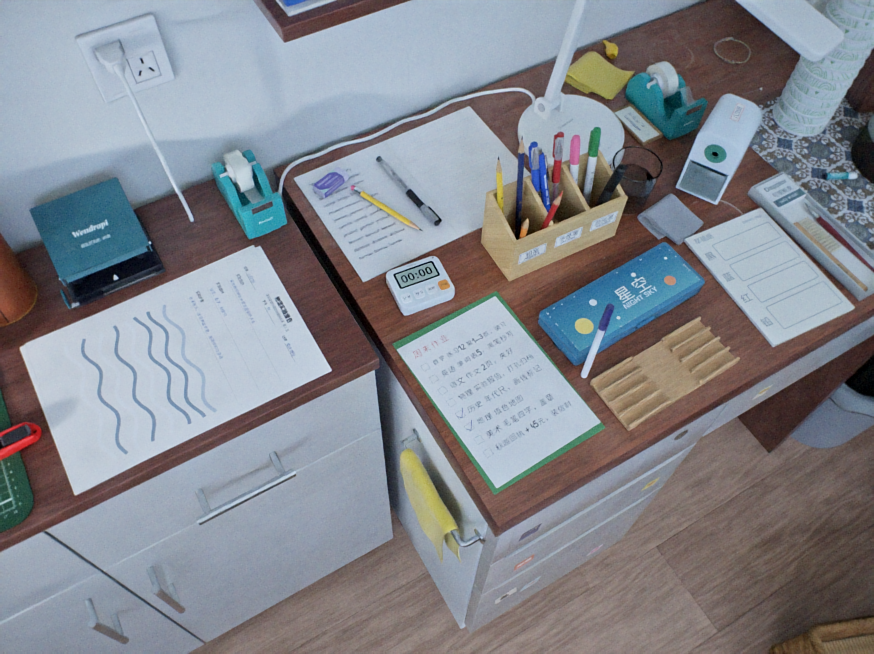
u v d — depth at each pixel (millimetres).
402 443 1002
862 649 1427
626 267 949
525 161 1080
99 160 926
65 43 795
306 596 1477
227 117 976
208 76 915
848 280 957
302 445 947
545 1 1112
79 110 861
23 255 941
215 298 909
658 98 1087
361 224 1011
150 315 895
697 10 1274
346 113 1077
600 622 1459
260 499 1007
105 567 923
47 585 880
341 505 1185
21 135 848
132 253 881
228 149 1017
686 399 879
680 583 1500
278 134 1042
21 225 939
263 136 1031
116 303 904
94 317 892
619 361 905
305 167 1068
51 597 911
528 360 902
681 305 950
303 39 944
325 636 1438
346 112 1076
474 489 818
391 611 1464
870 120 1061
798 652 1327
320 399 878
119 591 998
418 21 1017
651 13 1261
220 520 992
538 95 1155
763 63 1202
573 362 896
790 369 1006
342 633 1442
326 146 1107
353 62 1013
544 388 882
